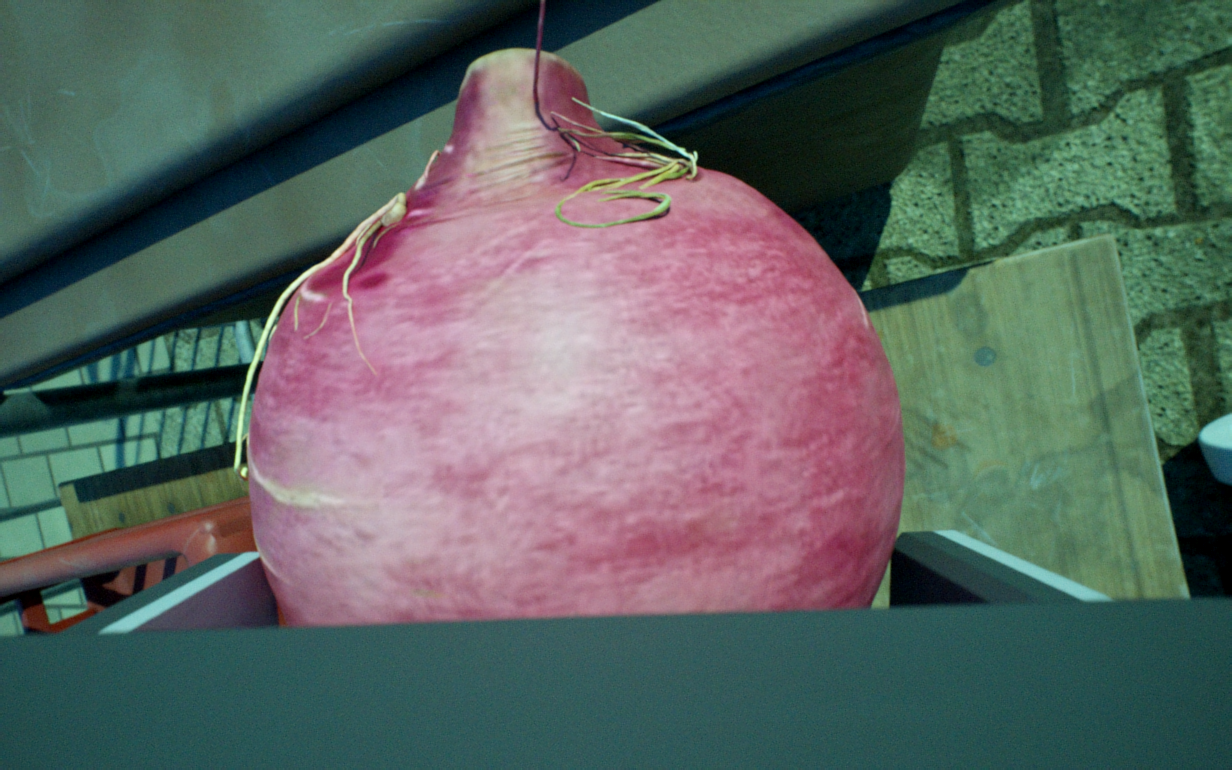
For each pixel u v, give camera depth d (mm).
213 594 89
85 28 295
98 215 315
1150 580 258
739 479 75
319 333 85
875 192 1006
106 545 283
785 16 203
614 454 72
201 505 469
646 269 78
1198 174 859
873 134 503
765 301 81
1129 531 258
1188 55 850
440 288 79
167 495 482
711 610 76
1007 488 273
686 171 92
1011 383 267
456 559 74
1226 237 857
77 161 309
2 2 313
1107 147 890
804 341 82
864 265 1028
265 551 92
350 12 240
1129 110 876
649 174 90
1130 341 250
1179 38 851
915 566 97
